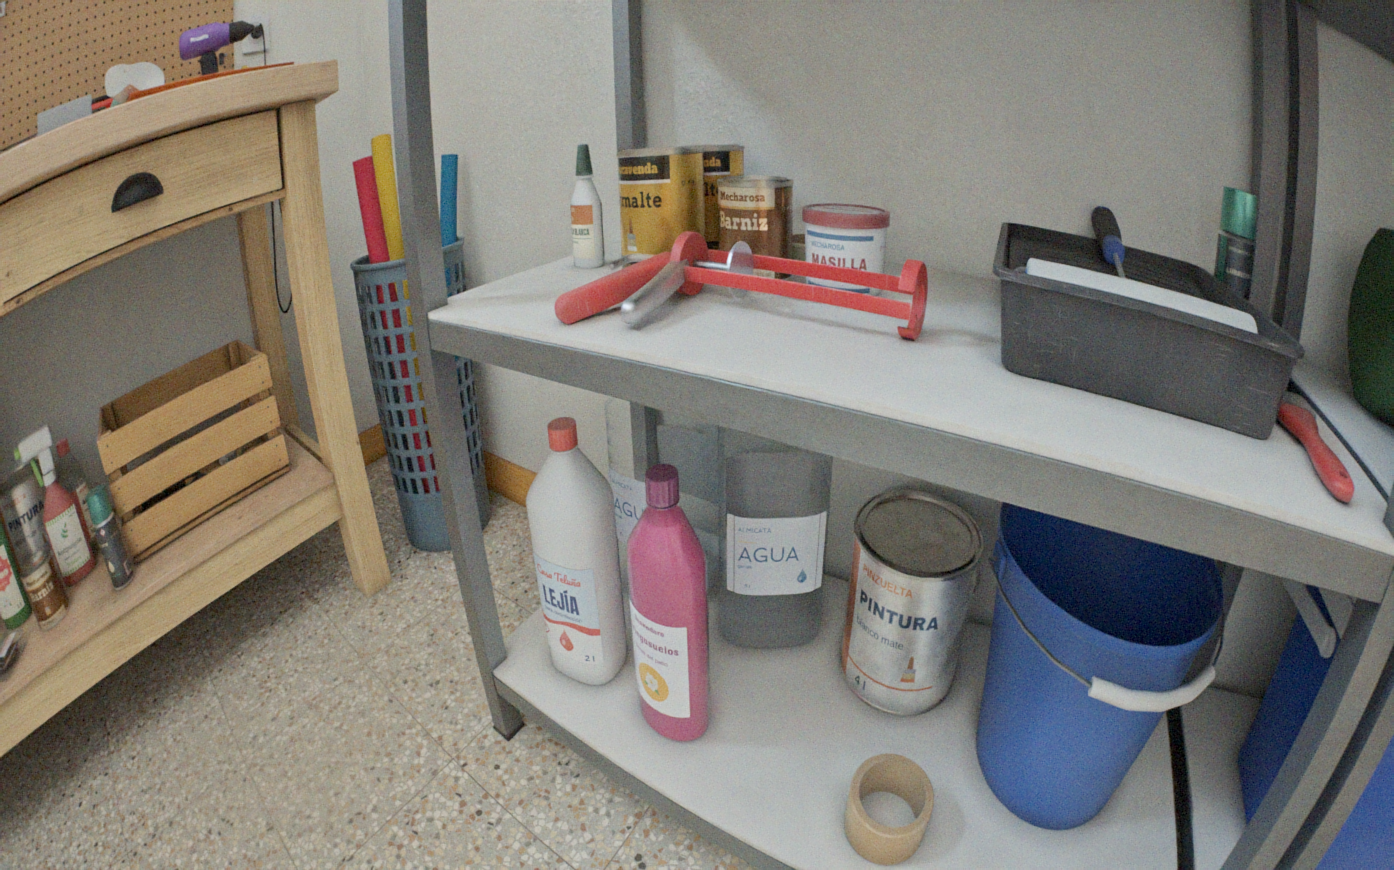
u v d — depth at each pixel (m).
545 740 0.821
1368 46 0.233
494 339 0.546
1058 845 0.479
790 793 0.604
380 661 0.938
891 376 0.390
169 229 0.640
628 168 0.632
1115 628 0.584
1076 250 0.560
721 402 0.416
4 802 0.358
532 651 0.810
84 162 0.463
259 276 1.120
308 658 0.921
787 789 0.609
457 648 0.982
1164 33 0.454
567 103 0.991
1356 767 0.163
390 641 0.984
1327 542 0.183
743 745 0.667
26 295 0.410
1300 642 0.371
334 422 0.974
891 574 0.633
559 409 1.231
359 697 0.859
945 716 0.668
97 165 0.489
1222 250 0.423
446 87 1.167
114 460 0.642
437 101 1.198
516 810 0.713
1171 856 0.409
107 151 0.489
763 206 0.592
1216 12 0.398
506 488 1.414
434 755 0.780
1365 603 0.171
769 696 0.731
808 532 0.741
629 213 0.650
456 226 1.173
